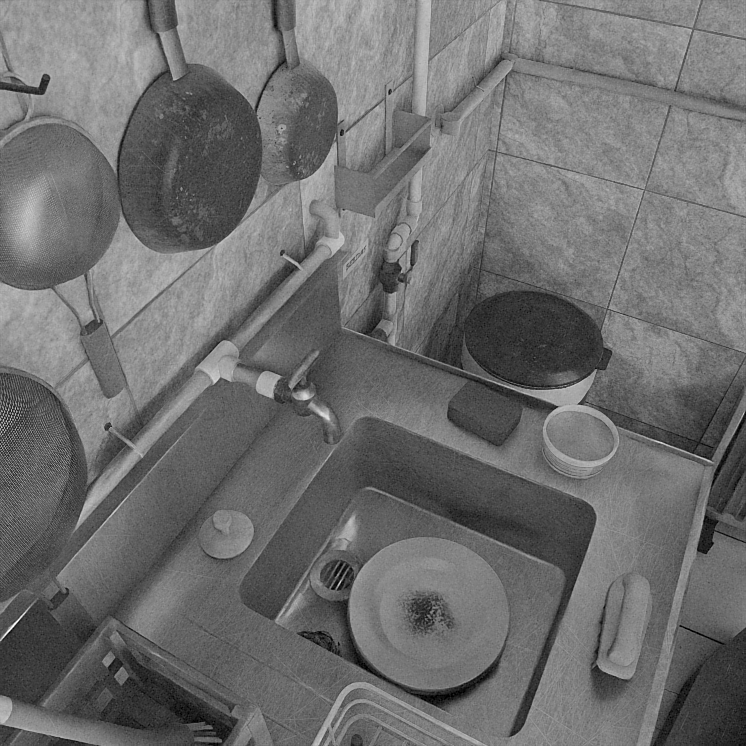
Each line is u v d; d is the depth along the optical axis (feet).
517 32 4.696
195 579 2.803
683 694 4.921
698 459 3.177
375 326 4.459
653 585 2.771
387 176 3.515
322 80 2.591
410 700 2.471
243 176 2.321
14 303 1.832
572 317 5.412
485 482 3.324
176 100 1.986
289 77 2.505
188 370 2.704
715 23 4.079
